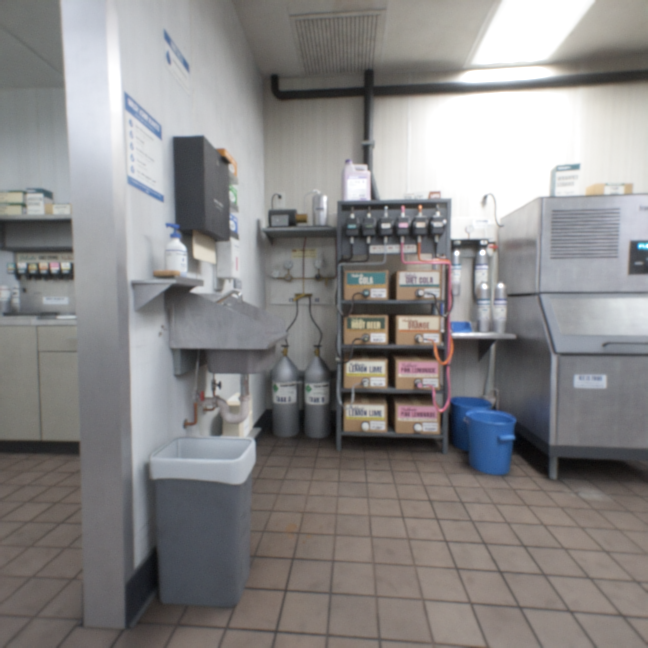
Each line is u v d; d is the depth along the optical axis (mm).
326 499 1861
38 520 1701
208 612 1191
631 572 1378
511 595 1261
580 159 2682
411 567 1388
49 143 3002
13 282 3090
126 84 1135
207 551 1194
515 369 2439
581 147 2677
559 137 2685
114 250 1072
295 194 2861
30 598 1258
